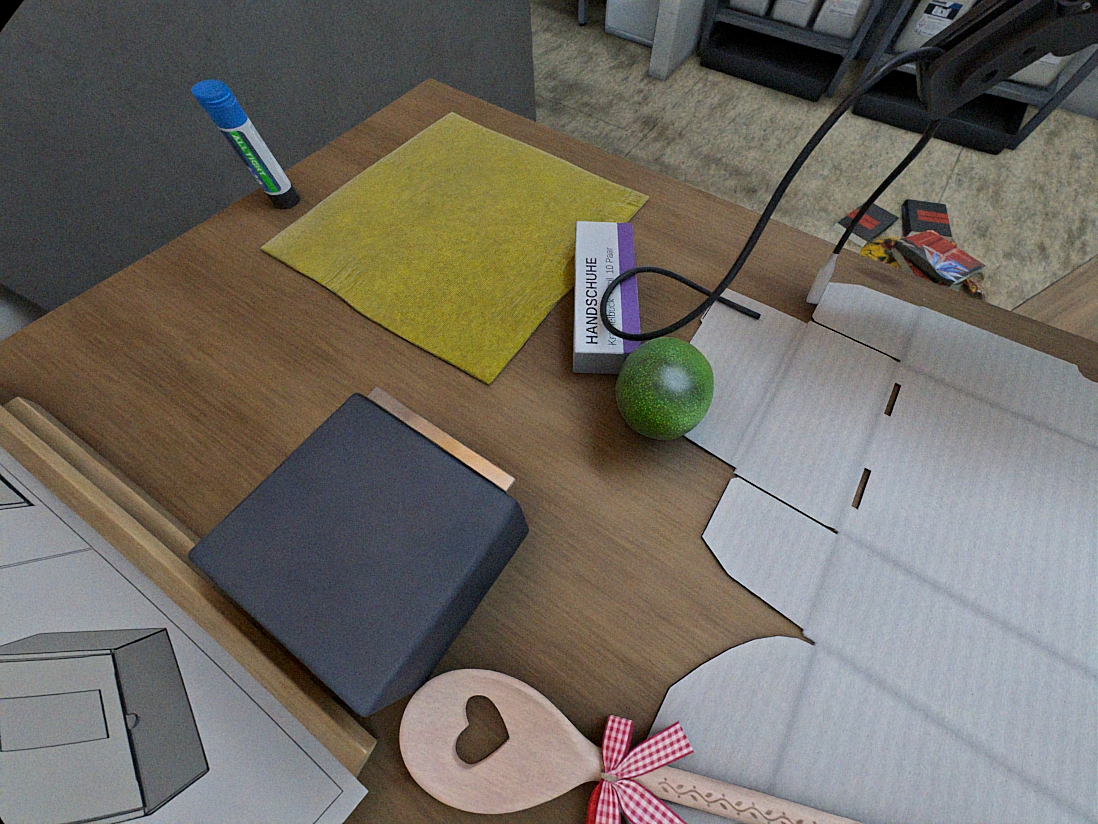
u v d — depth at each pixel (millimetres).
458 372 327
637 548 270
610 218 403
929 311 357
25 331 338
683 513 280
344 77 805
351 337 340
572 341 341
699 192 427
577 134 1896
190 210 711
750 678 236
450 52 965
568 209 410
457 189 421
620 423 309
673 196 424
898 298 367
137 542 241
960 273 1394
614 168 443
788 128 1936
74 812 150
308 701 208
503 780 209
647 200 420
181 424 304
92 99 572
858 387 322
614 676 238
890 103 1891
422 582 189
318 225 393
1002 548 270
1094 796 218
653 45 2016
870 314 355
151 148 639
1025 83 1783
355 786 197
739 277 376
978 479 291
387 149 452
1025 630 250
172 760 175
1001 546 271
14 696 169
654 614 252
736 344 339
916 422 310
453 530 200
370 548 195
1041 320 513
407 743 211
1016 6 183
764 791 215
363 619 182
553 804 213
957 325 351
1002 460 297
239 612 239
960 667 241
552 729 215
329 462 214
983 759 223
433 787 203
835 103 2027
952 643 246
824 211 1685
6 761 152
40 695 174
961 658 243
